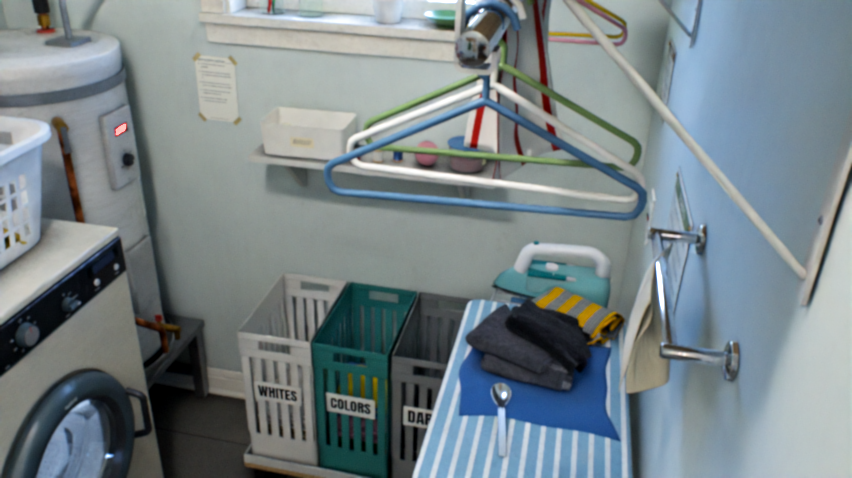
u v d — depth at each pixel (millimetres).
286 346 2587
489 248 2305
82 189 2038
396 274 2424
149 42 2245
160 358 2428
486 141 979
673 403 1137
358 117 2204
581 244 2230
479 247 2311
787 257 583
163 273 2641
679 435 1057
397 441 2216
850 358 501
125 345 1963
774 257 706
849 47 579
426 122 671
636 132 2041
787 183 695
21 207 1680
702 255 1058
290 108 2215
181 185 2454
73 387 1708
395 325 2518
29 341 1560
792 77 723
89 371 1803
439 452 1345
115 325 1906
